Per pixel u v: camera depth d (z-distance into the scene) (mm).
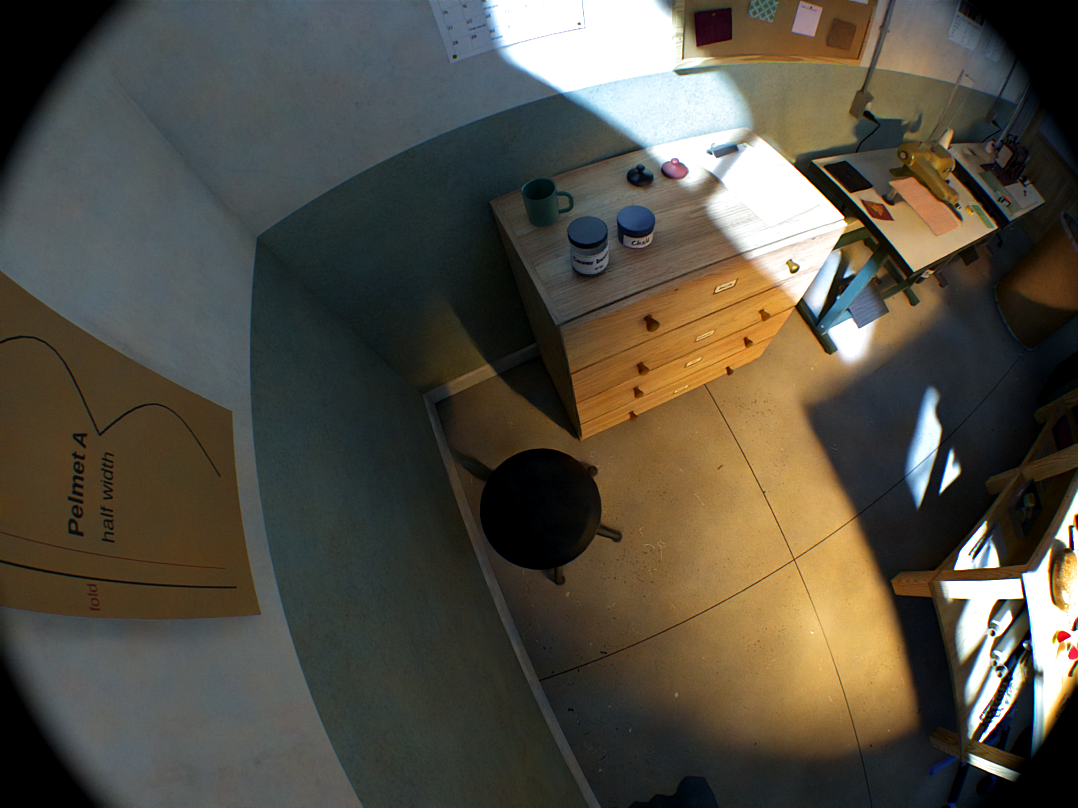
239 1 283
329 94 548
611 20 588
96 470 227
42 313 173
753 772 1073
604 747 1230
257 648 371
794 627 1269
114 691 154
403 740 524
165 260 424
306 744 344
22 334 146
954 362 1461
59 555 151
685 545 1459
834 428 1497
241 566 394
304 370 806
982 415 1336
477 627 1126
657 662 1325
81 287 249
